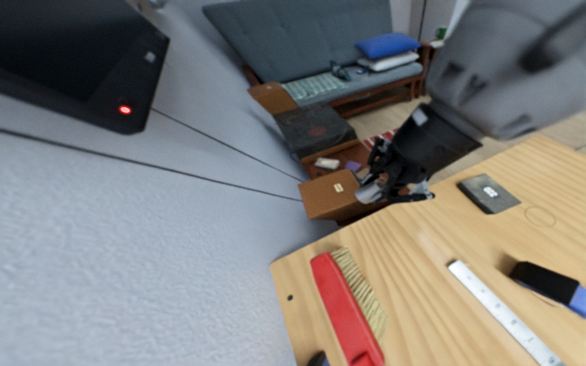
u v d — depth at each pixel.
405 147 0.113
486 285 0.201
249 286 0.190
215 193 0.240
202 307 0.142
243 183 0.316
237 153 0.376
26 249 0.094
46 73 0.104
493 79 0.059
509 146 1.373
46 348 0.081
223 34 1.065
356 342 0.139
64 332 0.088
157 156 0.202
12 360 0.074
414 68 1.448
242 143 0.434
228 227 0.220
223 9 0.987
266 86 0.664
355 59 1.515
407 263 0.221
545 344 0.169
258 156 0.466
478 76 0.062
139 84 0.168
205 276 0.159
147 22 0.286
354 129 1.644
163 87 0.307
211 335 0.135
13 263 0.088
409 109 1.785
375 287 0.207
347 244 0.240
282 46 1.225
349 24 1.304
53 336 0.085
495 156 0.319
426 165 0.118
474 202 0.261
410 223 0.253
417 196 0.135
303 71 1.405
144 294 0.120
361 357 0.131
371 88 1.432
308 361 0.173
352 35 1.368
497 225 0.242
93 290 0.103
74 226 0.114
